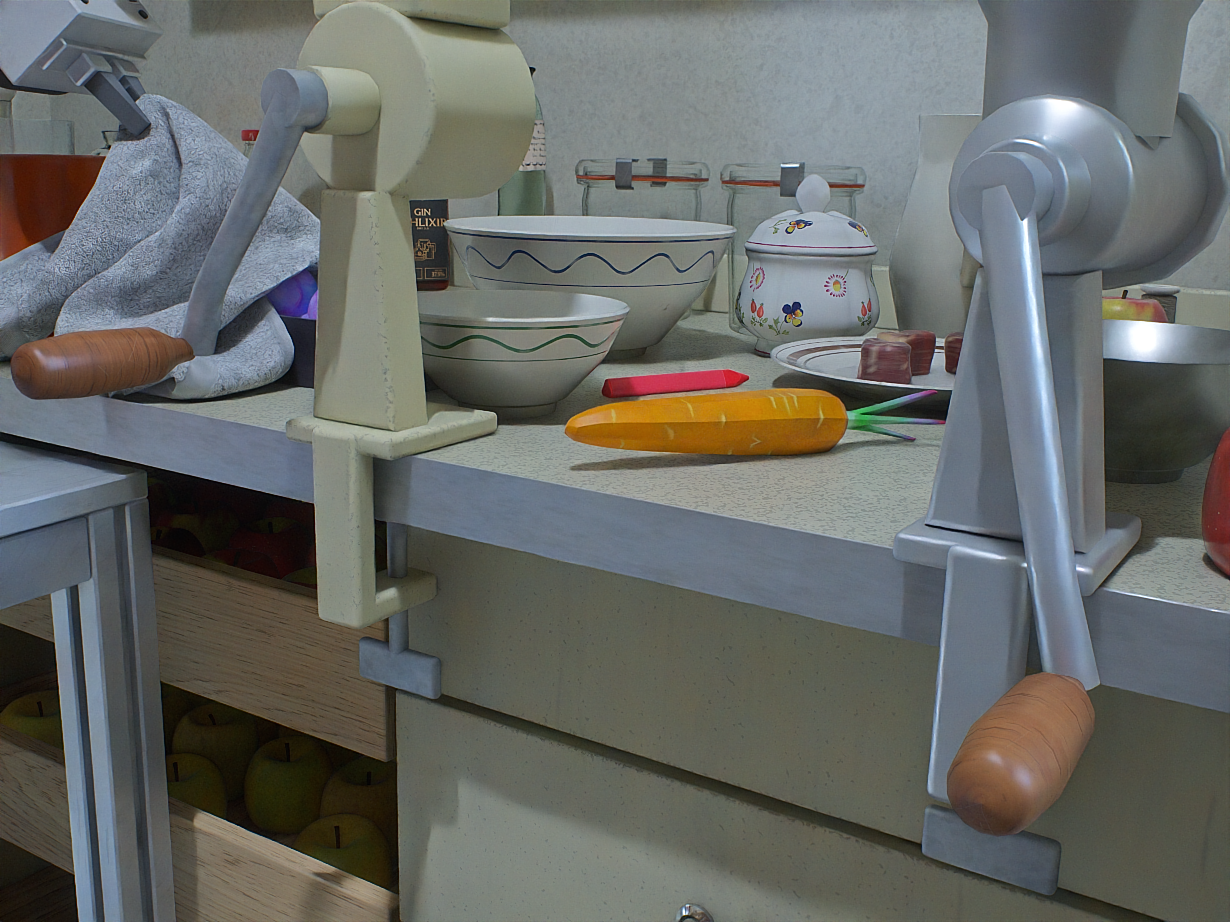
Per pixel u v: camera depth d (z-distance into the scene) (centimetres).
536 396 65.7
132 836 74.4
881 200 103.8
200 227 73.0
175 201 76.5
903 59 100.8
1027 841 47.9
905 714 52.8
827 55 104.0
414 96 54.9
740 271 109.9
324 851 82.5
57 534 67.4
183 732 99.0
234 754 98.7
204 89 143.8
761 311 86.1
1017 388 37.2
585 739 63.8
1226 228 90.6
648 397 73.3
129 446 69.3
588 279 79.8
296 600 73.2
